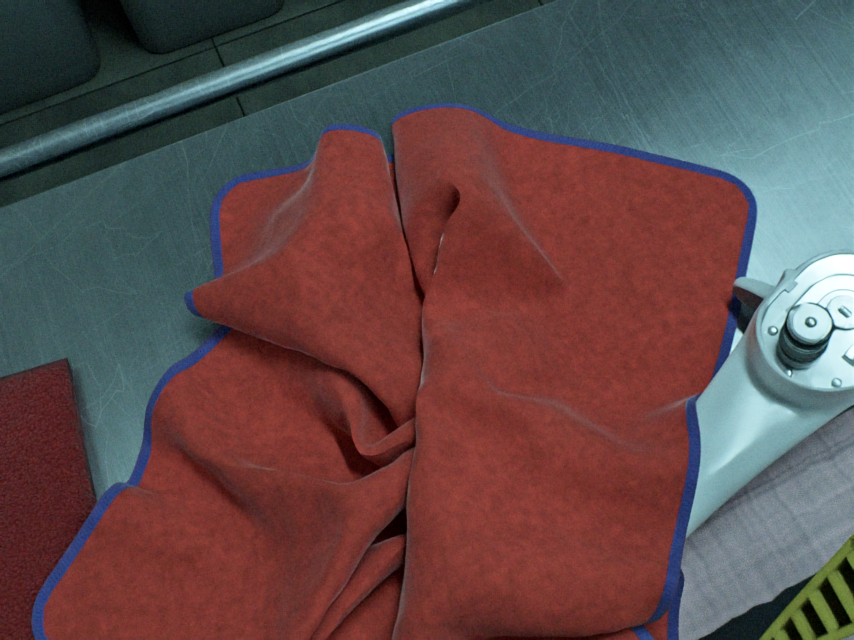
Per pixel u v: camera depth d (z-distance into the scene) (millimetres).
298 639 422
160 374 498
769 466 465
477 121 527
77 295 516
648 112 540
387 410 481
